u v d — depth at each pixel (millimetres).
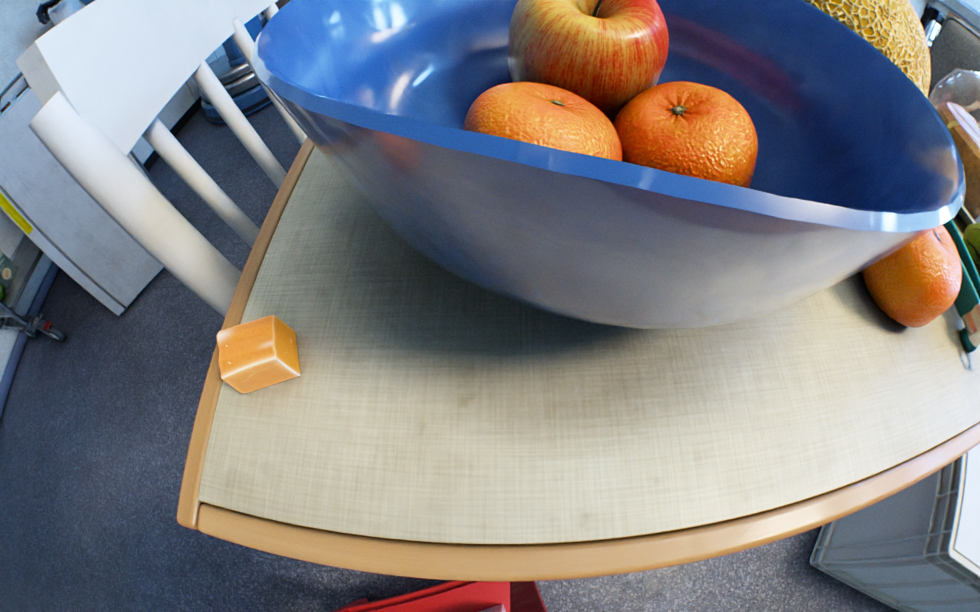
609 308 72
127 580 587
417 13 156
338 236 168
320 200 183
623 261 52
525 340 135
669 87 128
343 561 98
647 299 64
